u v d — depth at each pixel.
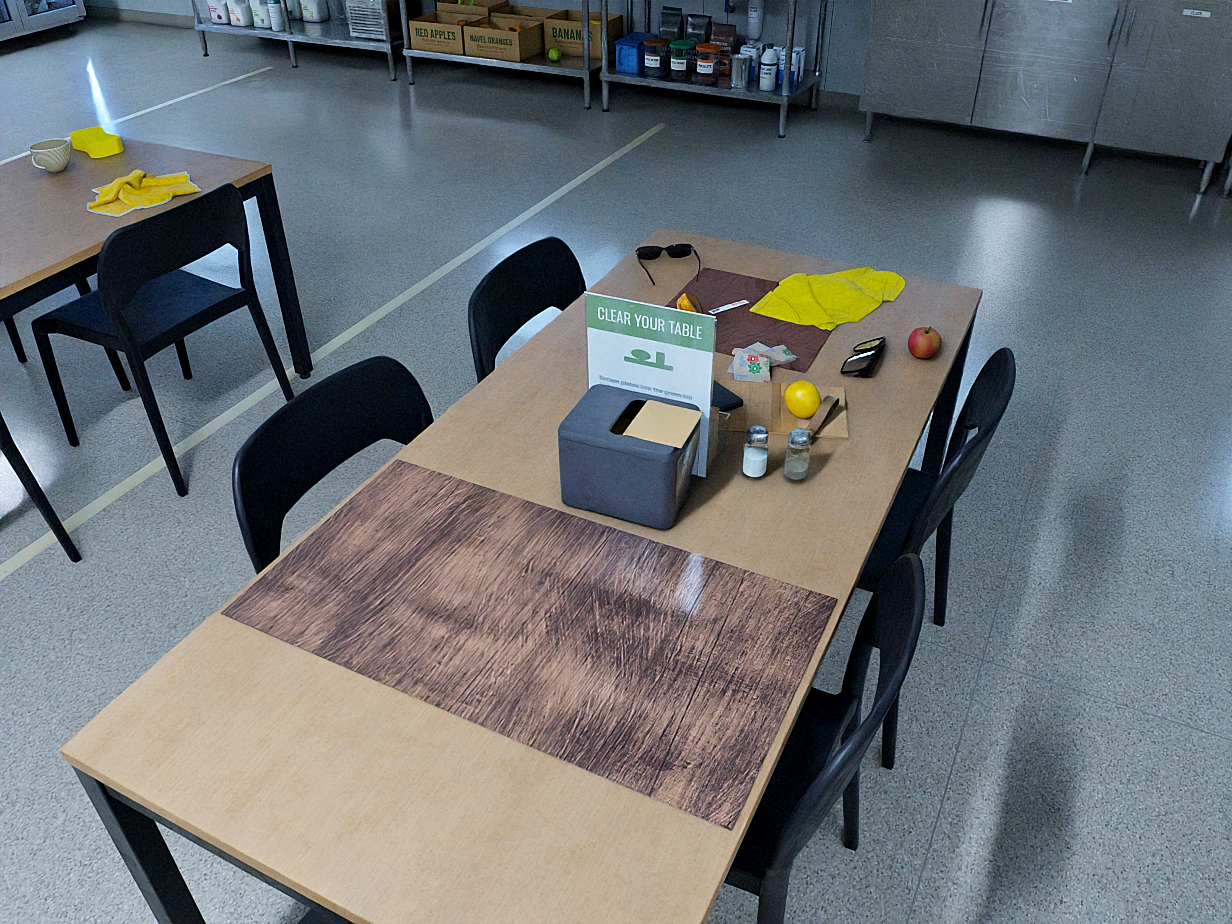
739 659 1.317
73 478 2.891
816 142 5.271
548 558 1.484
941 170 4.917
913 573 1.433
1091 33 4.458
